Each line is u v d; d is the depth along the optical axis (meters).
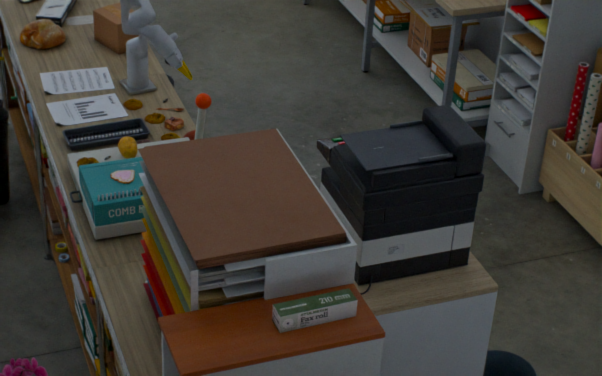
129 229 4.053
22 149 6.062
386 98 6.950
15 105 6.439
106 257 3.960
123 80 5.033
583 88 5.701
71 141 4.580
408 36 7.037
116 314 3.704
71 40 5.375
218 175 3.360
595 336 5.139
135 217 4.040
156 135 4.674
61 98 4.898
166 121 4.721
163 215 3.359
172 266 3.280
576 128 5.902
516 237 5.767
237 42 7.507
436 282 3.879
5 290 5.215
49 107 4.824
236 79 7.066
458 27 5.963
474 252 5.640
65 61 5.191
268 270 3.067
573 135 5.843
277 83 7.047
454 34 5.978
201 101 3.895
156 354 3.550
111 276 3.871
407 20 7.230
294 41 7.561
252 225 3.151
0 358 4.829
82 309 4.767
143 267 3.922
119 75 5.101
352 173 3.713
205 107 3.908
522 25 6.037
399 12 7.192
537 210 5.985
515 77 6.093
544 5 5.649
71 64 5.169
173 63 4.520
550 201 6.054
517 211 5.968
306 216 3.201
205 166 3.398
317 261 3.111
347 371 3.067
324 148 3.913
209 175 3.357
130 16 4.417
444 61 6.575
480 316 3.928
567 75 5.789
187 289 3.193
